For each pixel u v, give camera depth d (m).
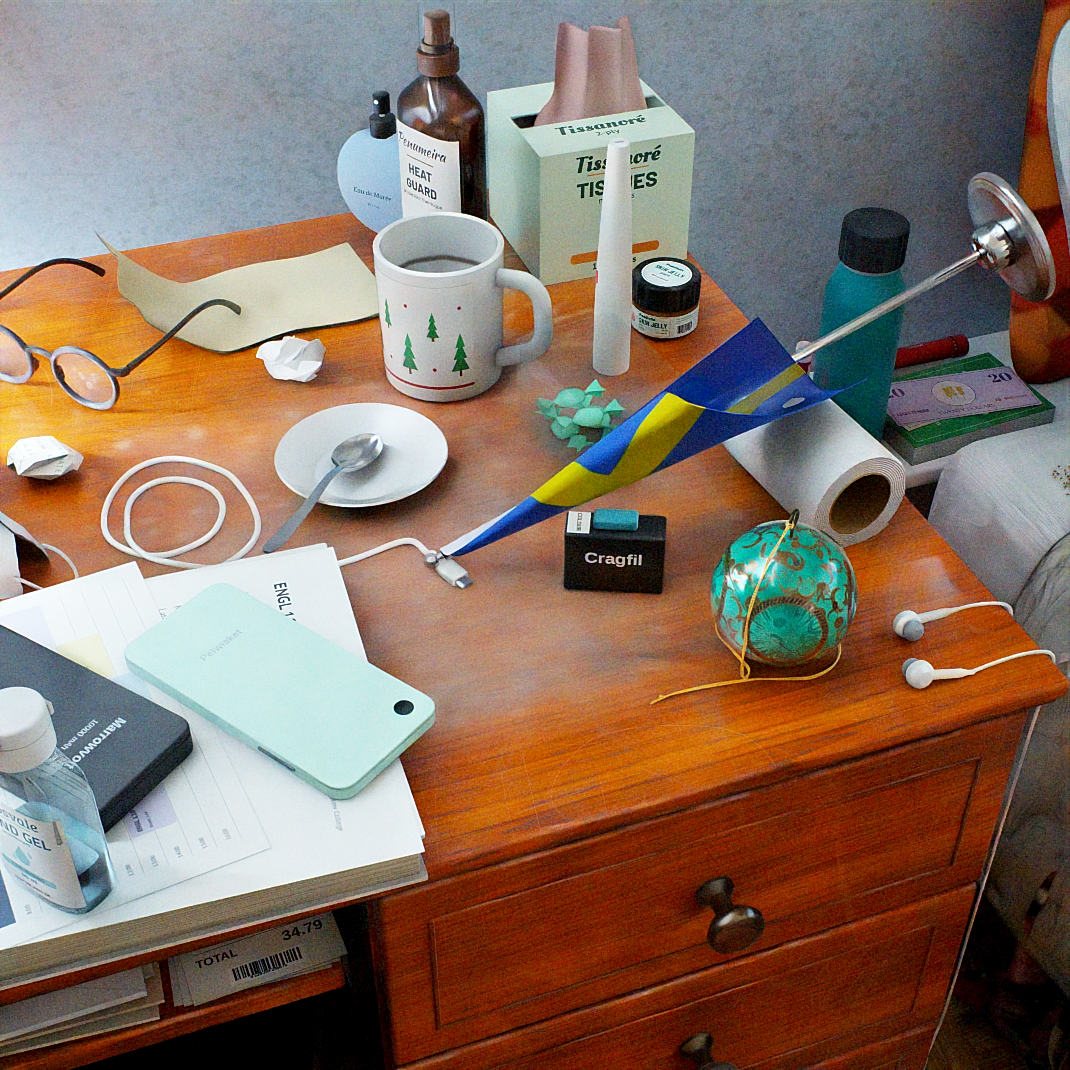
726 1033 0.918
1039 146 1.427
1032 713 1.298
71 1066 0.757
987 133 1.485
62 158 1.188
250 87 1.205
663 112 1.097
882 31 1.374
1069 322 1.514
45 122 1.167
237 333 1.052
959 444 1.478
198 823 0.685
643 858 0.777
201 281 1.106
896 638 0.824
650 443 0.810
